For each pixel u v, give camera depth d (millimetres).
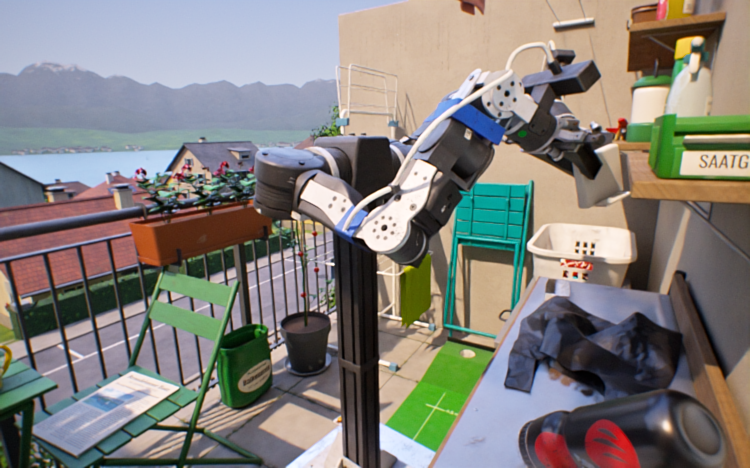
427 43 2326
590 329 867
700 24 1023
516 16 2063
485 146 511
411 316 2290
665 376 714
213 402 1980
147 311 1522
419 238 515
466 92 496
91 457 1053
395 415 1851
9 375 950
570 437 427
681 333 825
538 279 1211
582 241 2023
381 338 2571
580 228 2023
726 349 670
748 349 573
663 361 744
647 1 1787
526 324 902
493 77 484
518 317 961
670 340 803
